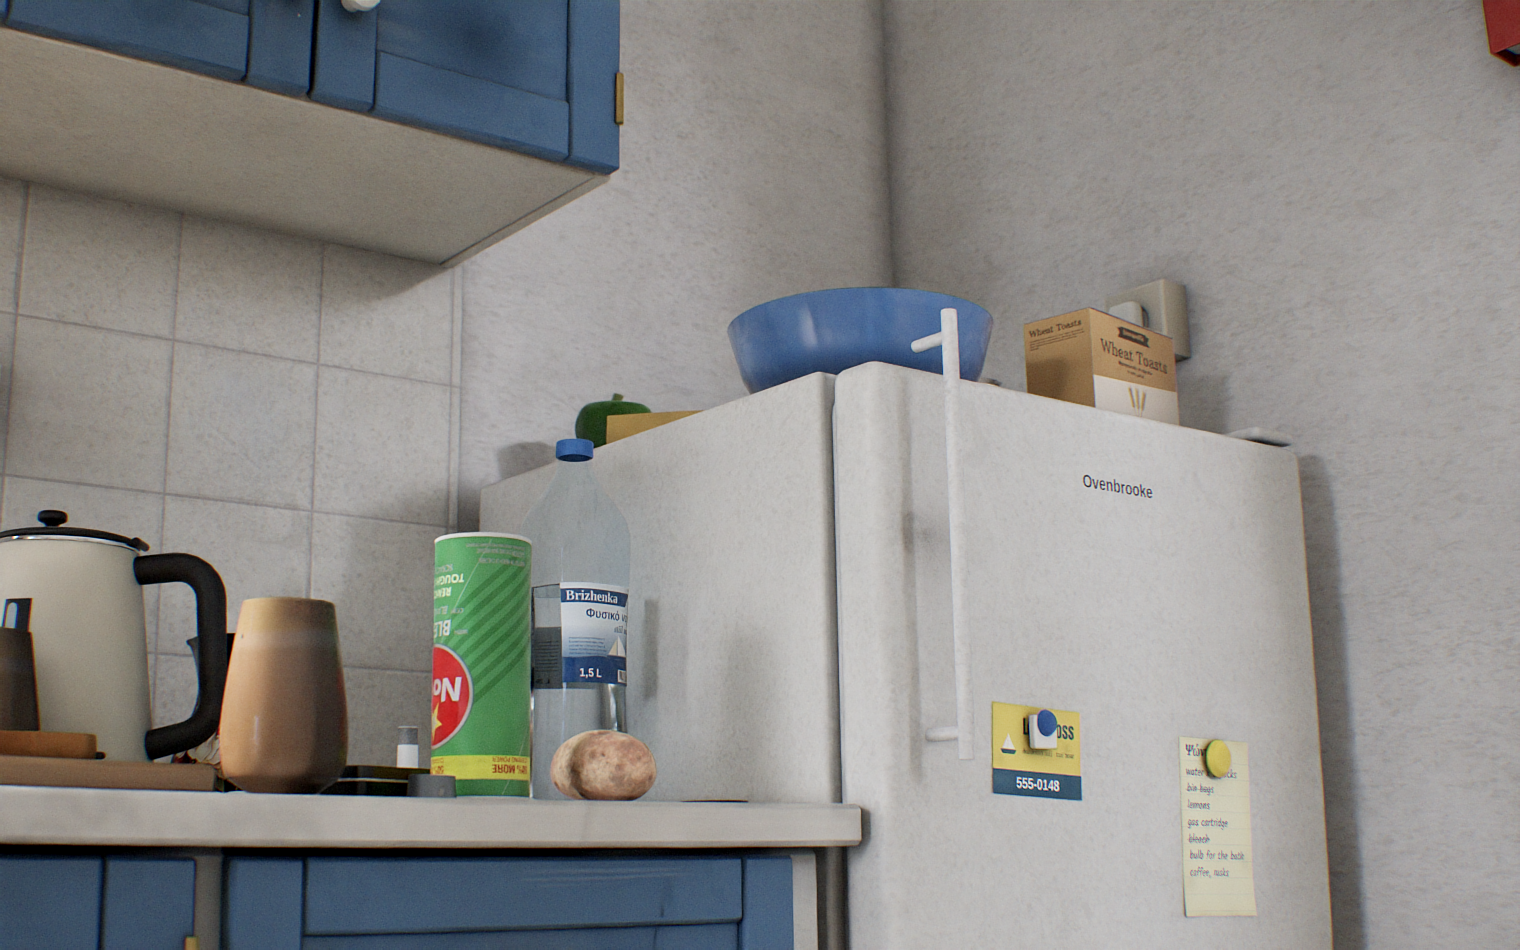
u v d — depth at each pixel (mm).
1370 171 1717
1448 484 1609
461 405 1854
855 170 2274
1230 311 1838
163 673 1598
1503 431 1570
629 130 2060
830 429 1387
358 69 1468
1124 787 1423
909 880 1266
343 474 1747
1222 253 1855
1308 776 1577
